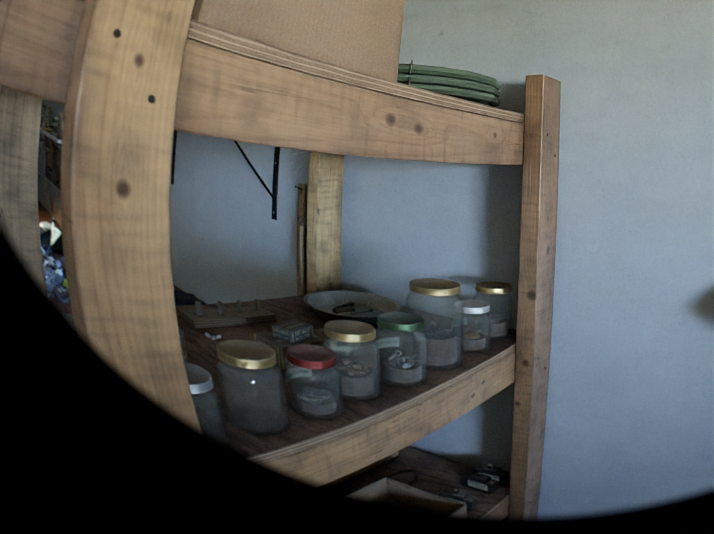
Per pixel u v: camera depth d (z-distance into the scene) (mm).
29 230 440
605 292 864
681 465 606
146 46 308
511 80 1118
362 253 1113
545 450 733
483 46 1178
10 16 223
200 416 304
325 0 581
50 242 1576
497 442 779
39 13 248
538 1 1159
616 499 601
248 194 1343
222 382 417
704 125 915
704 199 862
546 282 861
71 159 230
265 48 461
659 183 910
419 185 1118
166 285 264
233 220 1339
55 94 252
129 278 237
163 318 247
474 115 801
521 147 933
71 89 255
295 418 377
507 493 617
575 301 879
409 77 796
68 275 204
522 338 788
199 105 379
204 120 381
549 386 812
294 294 1150
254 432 312
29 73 233
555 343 854
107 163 255
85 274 204
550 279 878
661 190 903
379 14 678
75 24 278
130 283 235
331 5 590
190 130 365
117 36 285
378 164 1184
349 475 595
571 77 1064
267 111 449
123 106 280
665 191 899
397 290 1039
